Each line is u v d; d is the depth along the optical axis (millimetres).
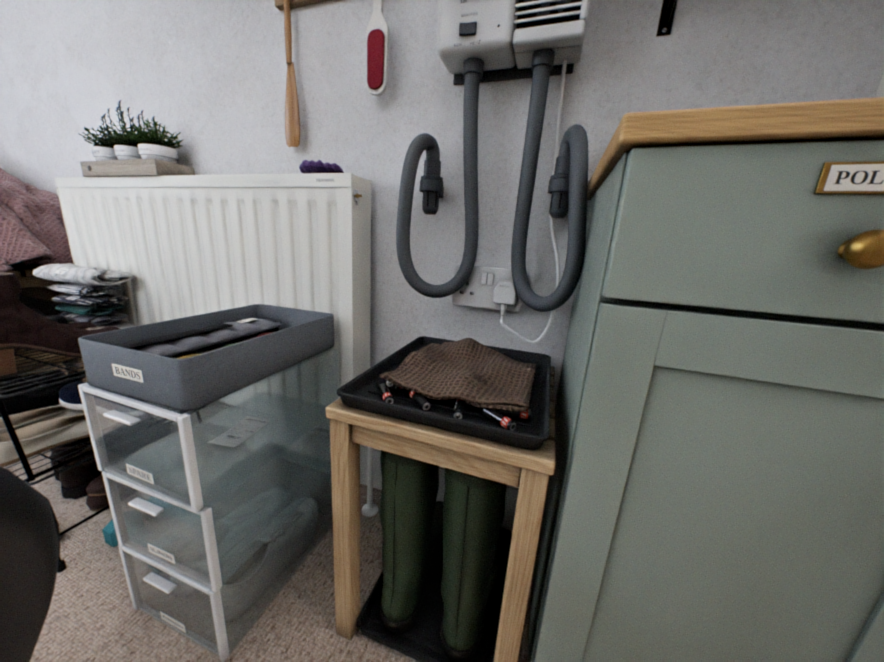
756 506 325
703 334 303
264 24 763
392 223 770
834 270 264
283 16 744
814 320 290
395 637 592
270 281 793
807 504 310
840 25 476
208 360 452
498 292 662
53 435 718
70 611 608
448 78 661
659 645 393
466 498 465
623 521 373
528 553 423
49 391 847
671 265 299
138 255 941
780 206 266
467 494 462
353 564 552
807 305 274
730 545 341
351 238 692
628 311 319
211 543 489
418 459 456
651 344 319
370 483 844
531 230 674
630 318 320
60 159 1108
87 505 810
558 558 405
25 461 618
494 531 504
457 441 415
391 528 530
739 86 525
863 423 283
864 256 238
